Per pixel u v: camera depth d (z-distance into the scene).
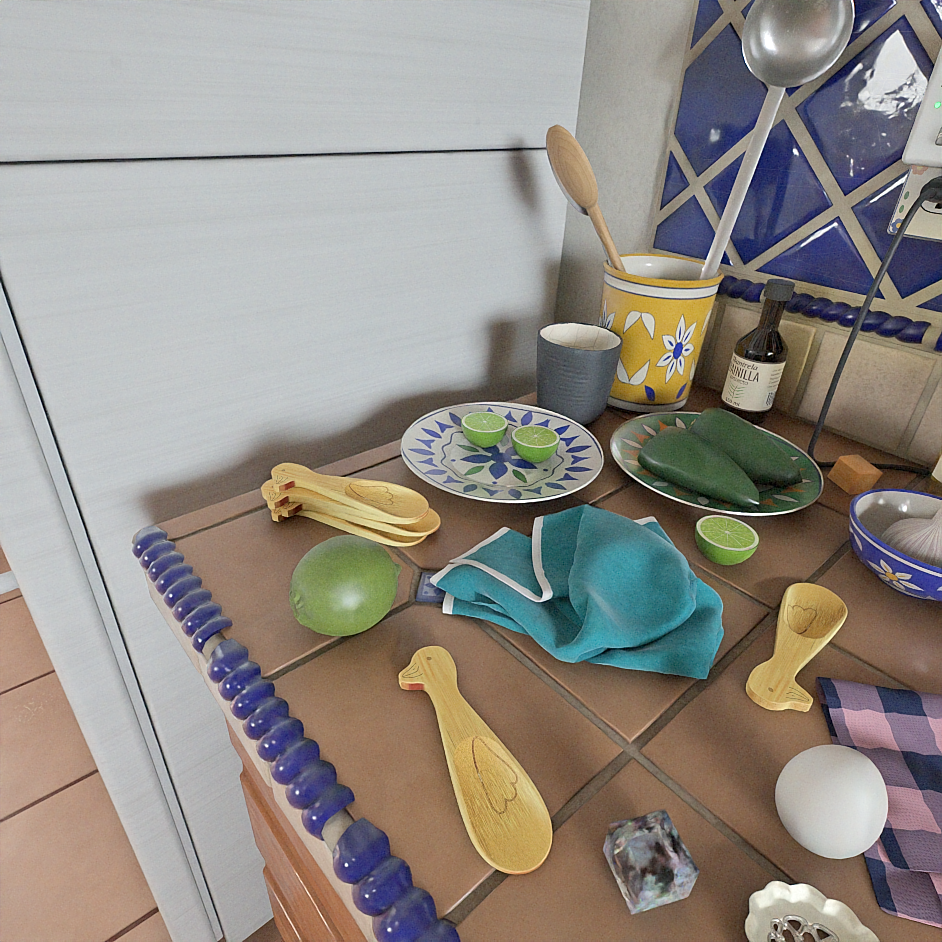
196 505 0.631
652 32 0.705
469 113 0.650
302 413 0.668
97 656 0.628
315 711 0.356
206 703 0.749
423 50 0.589
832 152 0.604
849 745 0.347
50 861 1.138
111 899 1.089
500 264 0.767
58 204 0.456
